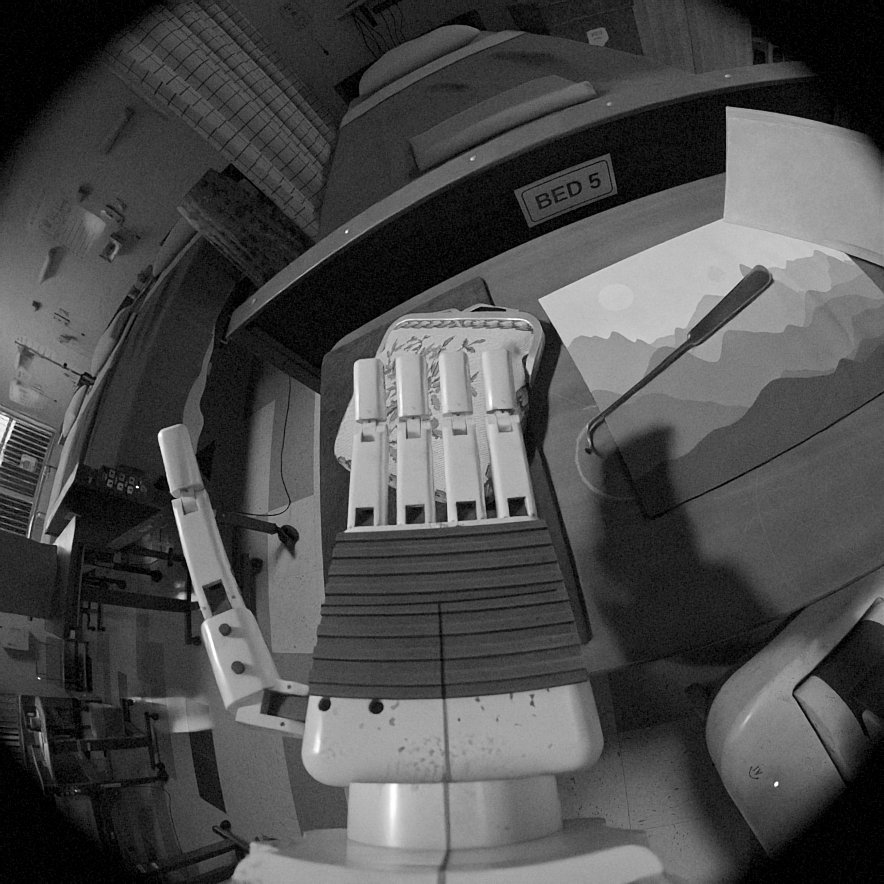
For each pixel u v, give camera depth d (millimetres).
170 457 123
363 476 147
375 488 144
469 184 314
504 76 656
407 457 150
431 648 86
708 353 211
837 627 289
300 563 1298
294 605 1244
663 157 281
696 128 242
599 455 232
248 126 877
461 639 89
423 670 82
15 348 2168
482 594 100
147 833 1249
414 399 159
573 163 296
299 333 463
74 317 2243
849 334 155
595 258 285
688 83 209
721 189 241
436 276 420
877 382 137
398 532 120
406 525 126
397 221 343
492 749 66
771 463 172
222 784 1108
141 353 1067
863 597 279
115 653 2045
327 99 1510
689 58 960
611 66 477
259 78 934
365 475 147
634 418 225
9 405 2750
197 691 1376
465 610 95
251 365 2054
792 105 181
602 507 220
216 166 1690
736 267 214
